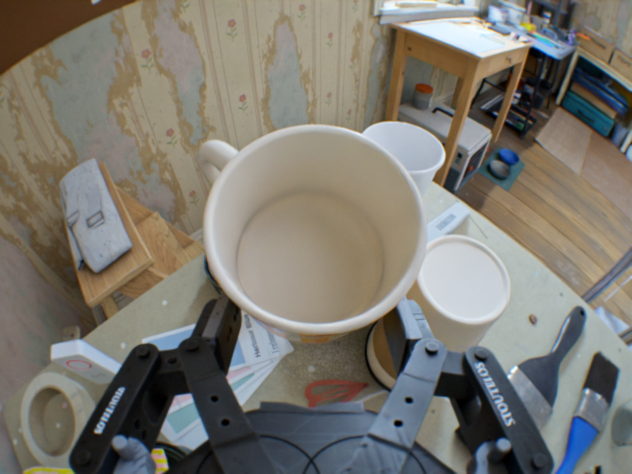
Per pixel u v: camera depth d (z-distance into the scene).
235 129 1.016
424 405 0.076
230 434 0.068
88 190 0.530
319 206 0.197
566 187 1.628
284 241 0.192
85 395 0.247
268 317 0.102
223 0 0.670
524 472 0.054
